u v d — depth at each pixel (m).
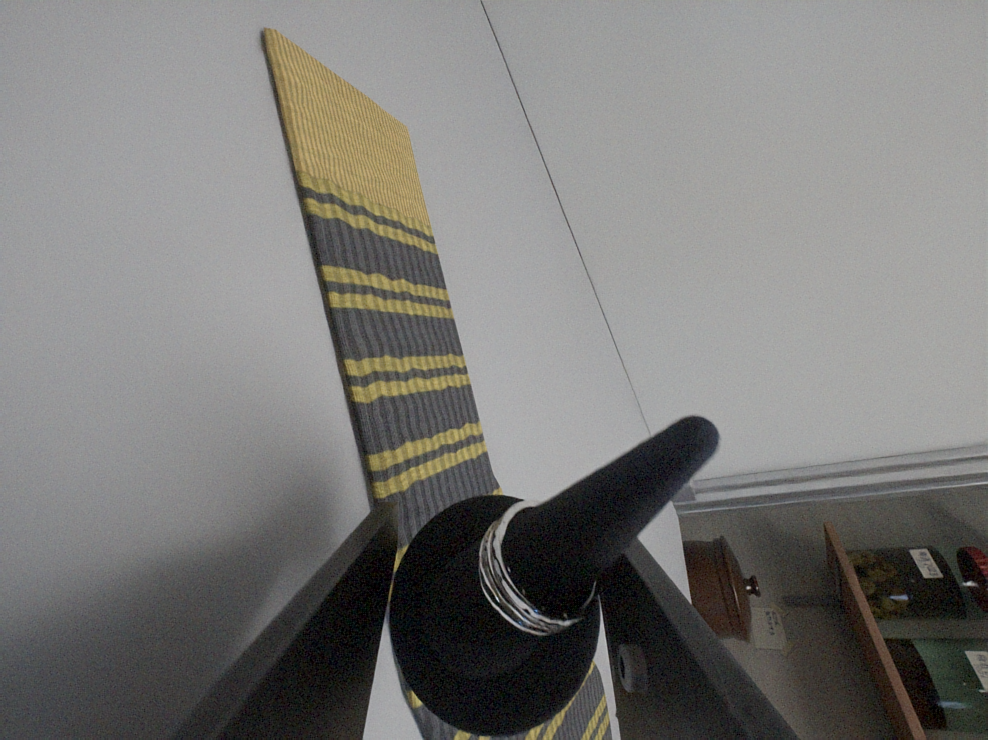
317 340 0.126
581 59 0.412
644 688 0.066
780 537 1.457
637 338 0.588
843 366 0.561
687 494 0.706
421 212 0.193
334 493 0.119
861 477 0.631
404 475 0.140
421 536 0.112
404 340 0.158
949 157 0.409
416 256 0.180
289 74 0.138
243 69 0.126
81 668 0.068
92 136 0.087
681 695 0.054
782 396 0.605
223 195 0.110
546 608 0.078
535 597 0.078
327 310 0.133
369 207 0.159
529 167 0.408
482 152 0.298
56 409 0.072
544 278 0.360
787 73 0.392
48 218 0.078
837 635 1.220
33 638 0.064
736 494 0.692
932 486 0.607
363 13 0.198
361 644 0.079
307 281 0.129
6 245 0.072
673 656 0.056
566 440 0.308
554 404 0.304
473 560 0.092
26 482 0.067
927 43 0.365
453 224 0.228
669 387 0.629
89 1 0.093
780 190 0.450
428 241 0.192
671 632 0.057
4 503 0.065
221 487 0.093
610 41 0.400
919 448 0.618
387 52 0.209
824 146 0.421
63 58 0.086
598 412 0.415
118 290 0.085
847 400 0.591
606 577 0.091
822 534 1.411
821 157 0.427
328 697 0.064
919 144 0.407
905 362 0.542
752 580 1.187
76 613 0.069
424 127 0.226
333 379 0.128
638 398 0.652
